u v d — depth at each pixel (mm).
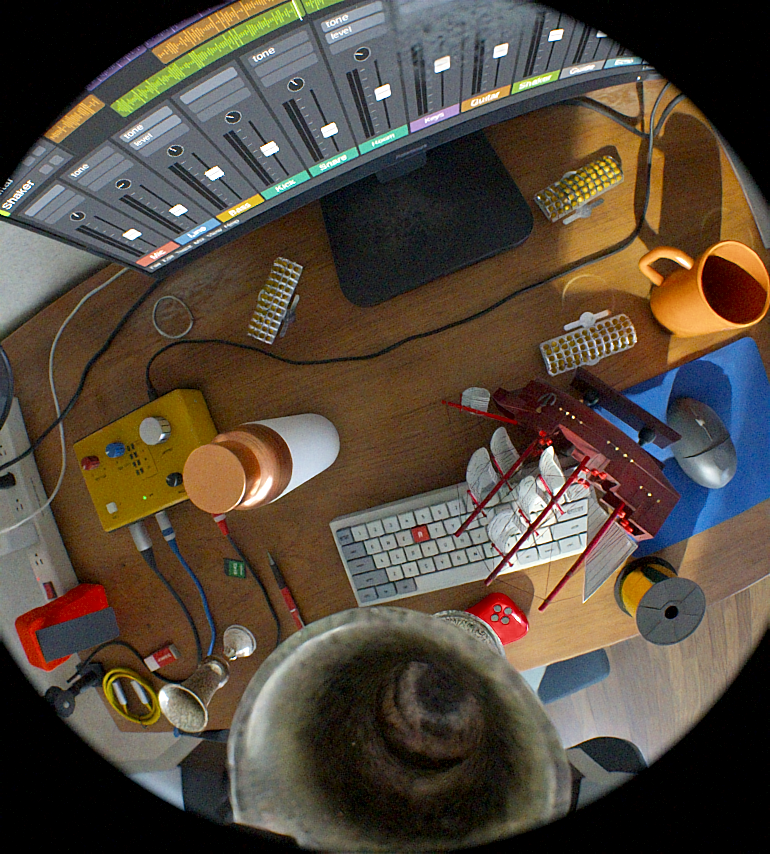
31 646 397
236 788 61
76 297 513
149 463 447
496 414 433
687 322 348
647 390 402
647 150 389
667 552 410
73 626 441
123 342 503
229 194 280
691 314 333
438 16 183
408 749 112
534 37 213
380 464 456
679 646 1096
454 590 450
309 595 479
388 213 428
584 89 284
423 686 128
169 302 489
